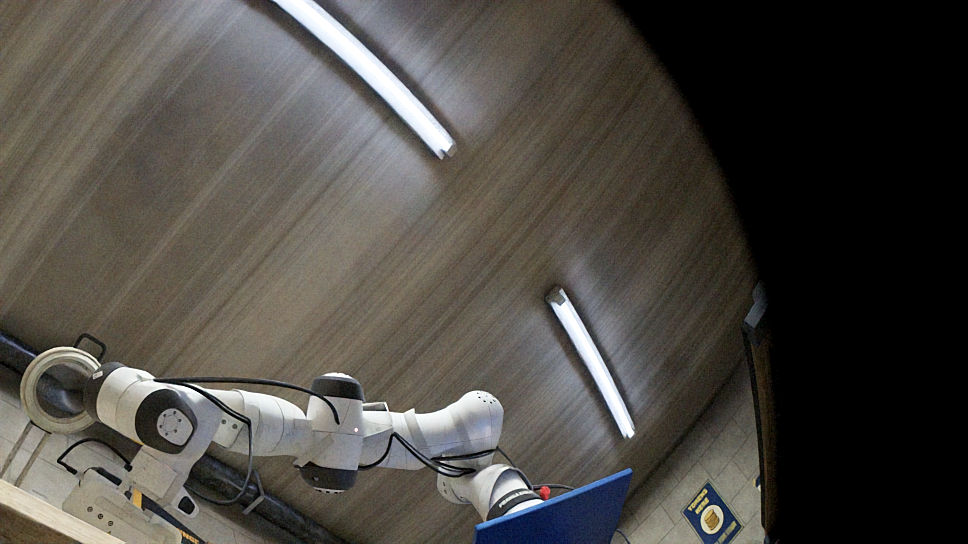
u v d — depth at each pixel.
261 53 1.666
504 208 1.908
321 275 2.141
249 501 2.568
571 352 2.265
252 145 1.866
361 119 1.775
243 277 2.159
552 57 1.483
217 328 2.283
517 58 1.525
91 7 1.592
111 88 1.763
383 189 1.924
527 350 2.277
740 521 1.940
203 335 2.302
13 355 2.182
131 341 2.321
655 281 1.984
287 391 2.441
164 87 1.757
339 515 2.845
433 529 2.918
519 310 2.166
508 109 1.661
